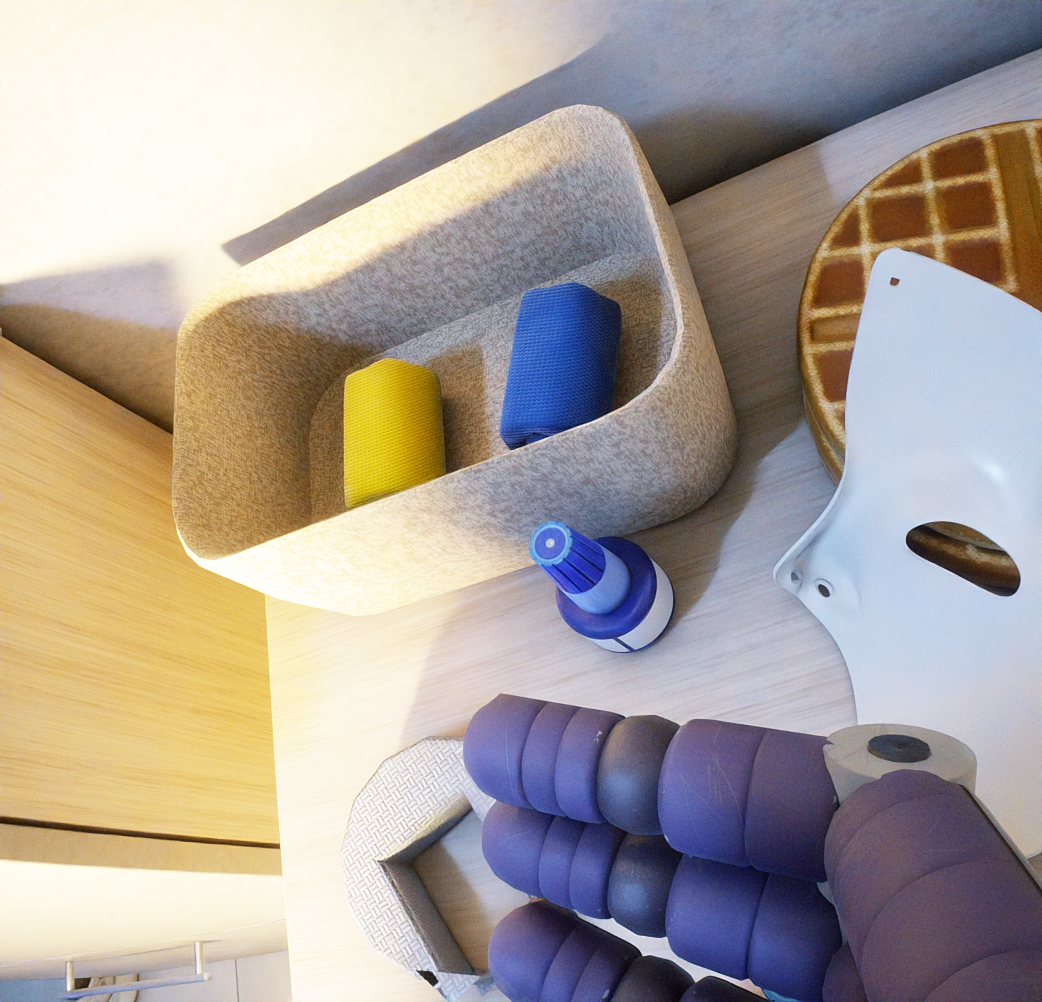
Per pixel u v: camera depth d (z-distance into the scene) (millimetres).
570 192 382
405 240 397
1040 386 257
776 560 344
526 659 376
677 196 442
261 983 1286
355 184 403
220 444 398
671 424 295
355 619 424
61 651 400
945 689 289
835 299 332
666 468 314
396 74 355
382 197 376
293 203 406
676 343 286
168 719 446
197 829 436
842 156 396
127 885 434
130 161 368
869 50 376
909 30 369
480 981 328
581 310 372
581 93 378
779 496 353
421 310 438
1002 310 253
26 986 1486
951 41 376
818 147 403
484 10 336
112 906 505
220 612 513
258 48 333
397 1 326
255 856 469
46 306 433
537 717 116
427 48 347
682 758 103
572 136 352
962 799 83
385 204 377
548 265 421
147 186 382
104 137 355
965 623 284
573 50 358
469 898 349
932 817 79
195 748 456
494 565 374
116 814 395
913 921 67
